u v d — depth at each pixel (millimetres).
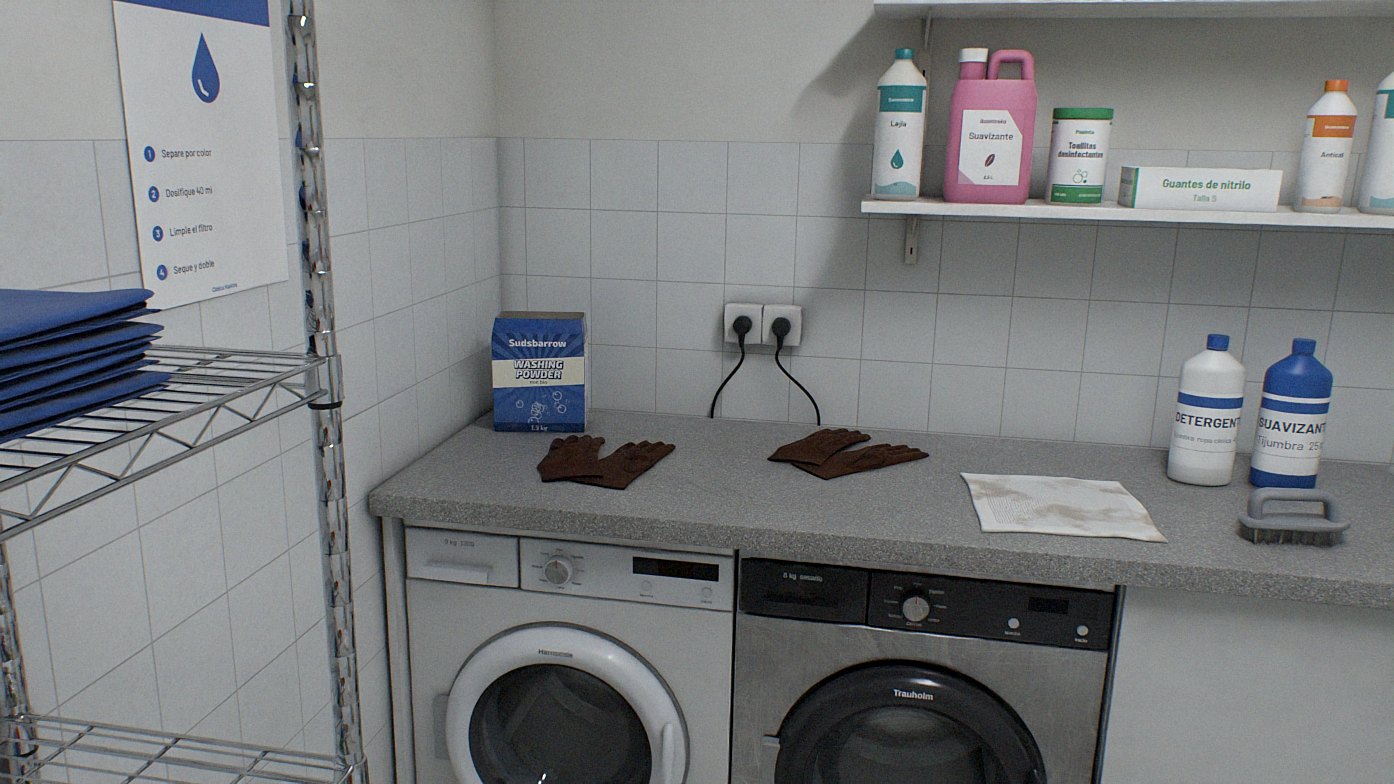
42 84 1057
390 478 1871
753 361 2275
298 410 1561
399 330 1869
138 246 1207
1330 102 1740
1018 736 1680
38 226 1063
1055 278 2110
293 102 824
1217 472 1869
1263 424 1854
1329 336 2034
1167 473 1921
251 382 903
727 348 2280
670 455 2008
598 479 1847
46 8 1056
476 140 2157
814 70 2108
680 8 2131
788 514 1708
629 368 2335
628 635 1817
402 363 1889
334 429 893
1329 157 1748
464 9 2058
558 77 2214
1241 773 1627
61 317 657
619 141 2220
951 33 2041
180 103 1257
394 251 1831
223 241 1355
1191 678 1607
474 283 2195
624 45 2171
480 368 2258
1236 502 1800
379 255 1778
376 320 1782
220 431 1379
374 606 1842
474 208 2170
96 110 1130
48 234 1077
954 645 1703
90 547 1162
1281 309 2040
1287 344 2053
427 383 1999
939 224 2130
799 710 1759
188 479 1321
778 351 2195
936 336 2184
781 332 2175
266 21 1416
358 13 1659
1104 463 2003
